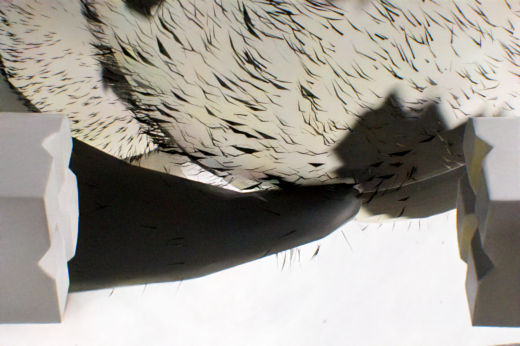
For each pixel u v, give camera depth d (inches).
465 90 7.26
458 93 7.26
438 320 17.84
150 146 11.82
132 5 8.09
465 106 7.33
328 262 15.99
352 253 16.19
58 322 5.29
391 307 17.10
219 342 15.41
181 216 8.41
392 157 7.67
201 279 14.81
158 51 8.03
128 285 8.54
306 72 7.30
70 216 5.51
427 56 7.17
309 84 7.43
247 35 7.50
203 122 8.11
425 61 7.19
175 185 8.68
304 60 7.37
